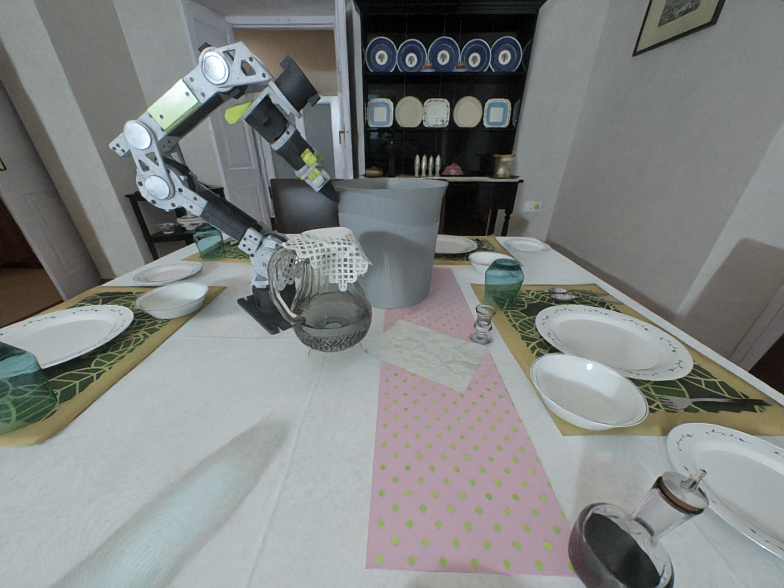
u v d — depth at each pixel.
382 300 0.715
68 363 0.536
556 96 2.356
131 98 2.321
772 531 0.302
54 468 0.363
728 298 1.449
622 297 0.796
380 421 0.425
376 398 0.467
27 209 2.080
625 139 1.919
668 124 1.616
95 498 0.332
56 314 0.659
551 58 2.243
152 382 0.497
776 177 1.207
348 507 0.325
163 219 2.663
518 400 0.465
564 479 0.353
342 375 0.515
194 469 0.362
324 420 0.429
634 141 1.846
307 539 0.298
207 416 0.434
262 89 0.541
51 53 1.805
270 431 0.412
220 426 0.419
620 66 1.974
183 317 0.685
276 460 0.373
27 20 1.733
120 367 0.527
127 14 2.191
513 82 2.300
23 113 1.965
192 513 0.318
